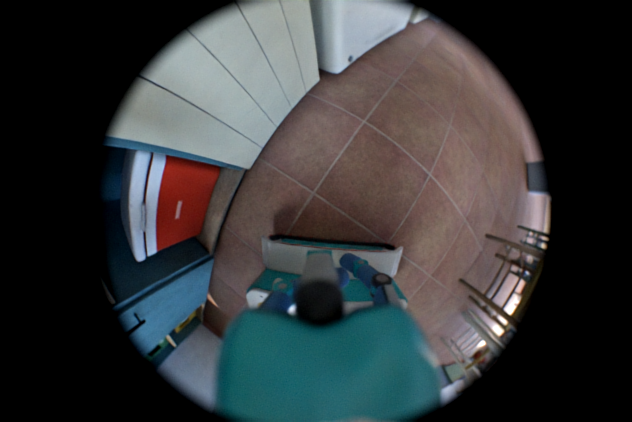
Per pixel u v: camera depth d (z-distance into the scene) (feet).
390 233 1.569
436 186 1.427
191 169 0.888
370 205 1.543
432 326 1.772
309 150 1.508
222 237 1.770
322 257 0.199
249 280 1.837
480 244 1.441
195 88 0.307
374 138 1.425
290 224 1.648
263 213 1.657
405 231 1.550
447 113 1.208
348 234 1.610
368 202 1.540
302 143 1.501
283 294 0.233
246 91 0.620
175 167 0.692
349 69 1.266
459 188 1.382
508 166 1.068
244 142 1.004
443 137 1.301
